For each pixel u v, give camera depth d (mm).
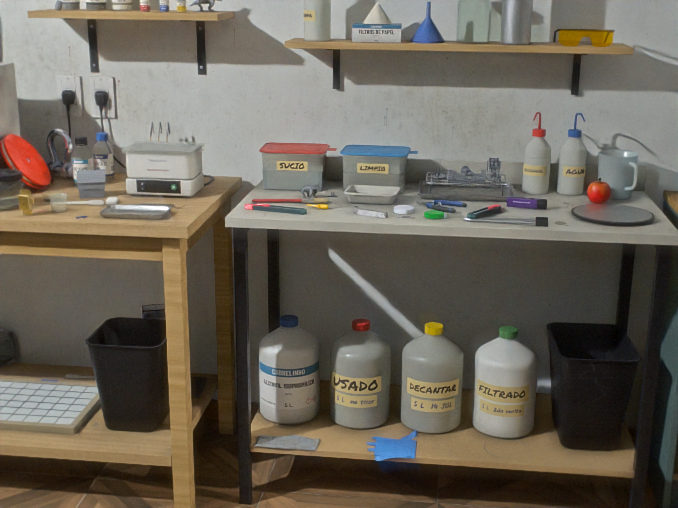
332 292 2863
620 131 2628
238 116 2748
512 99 2640
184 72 2732
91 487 2630
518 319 2815
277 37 2672
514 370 2501
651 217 2310
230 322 2834
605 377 2421
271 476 2696
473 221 2297
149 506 2539
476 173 2638
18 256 2957
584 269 2749
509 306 2807
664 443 2514
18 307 3007
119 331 2668
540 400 2799
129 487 2631
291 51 2678
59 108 2799
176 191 2494
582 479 2696
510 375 2505
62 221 2262
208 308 2928
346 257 2827
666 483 2489
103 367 2496
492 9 2580
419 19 2611
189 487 2454
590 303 2775
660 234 2197
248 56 2696
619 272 2739
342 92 2692
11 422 2566
